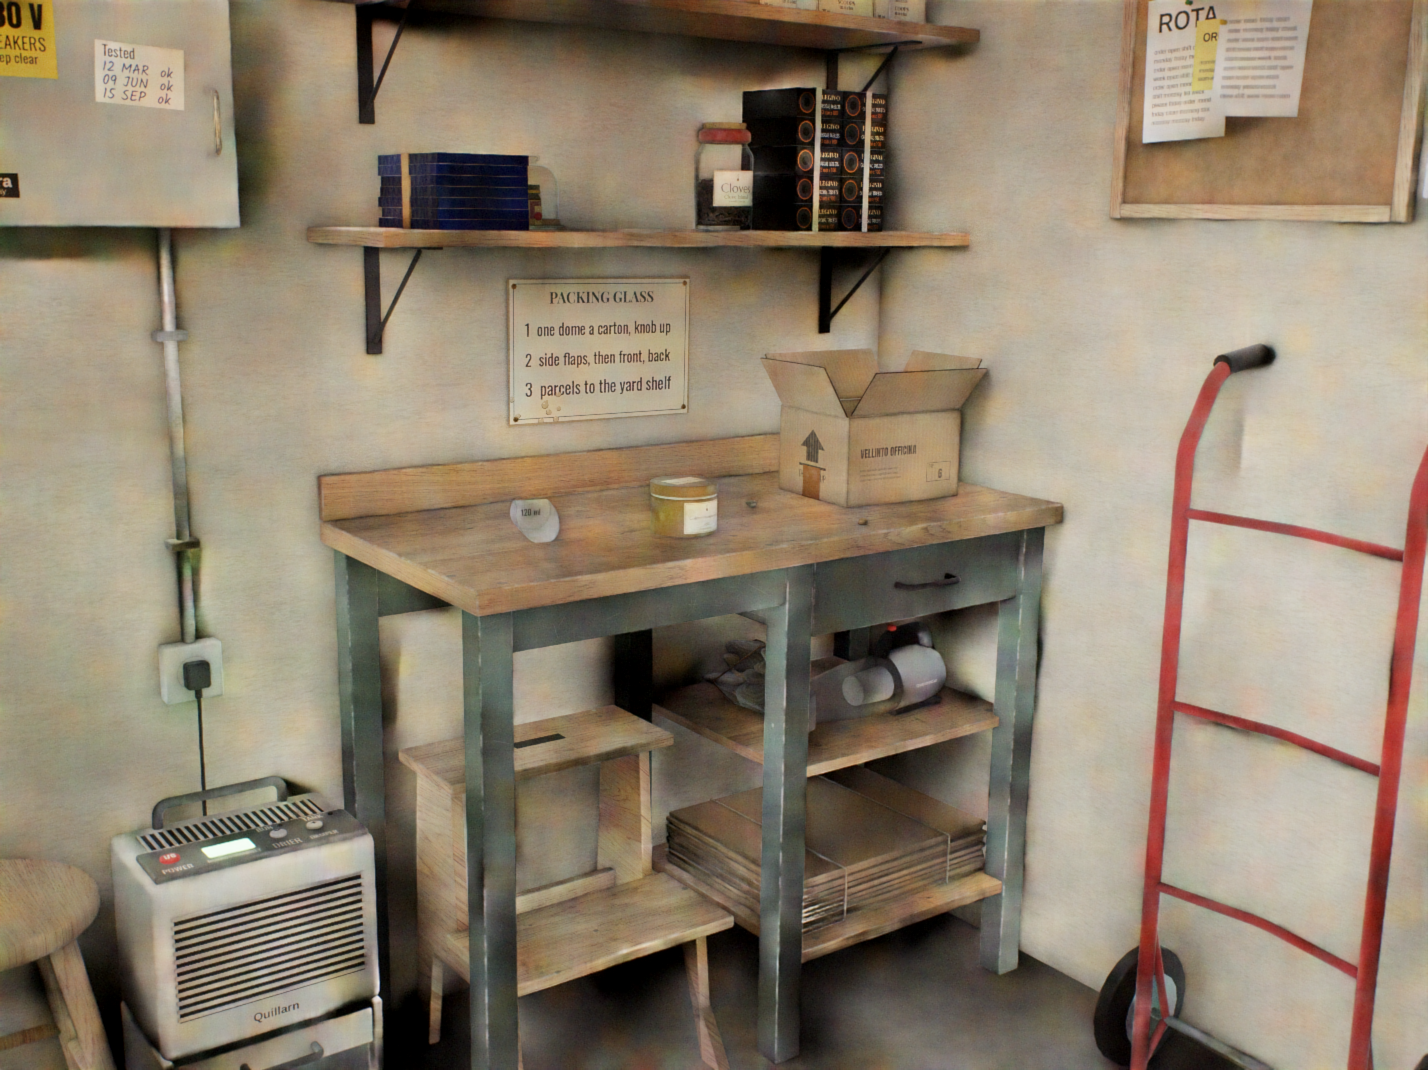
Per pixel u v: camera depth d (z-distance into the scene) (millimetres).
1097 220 2464
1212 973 2452
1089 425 2527
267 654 2306
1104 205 2449
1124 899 2584
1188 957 2487
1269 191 2188
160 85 1944
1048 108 2519
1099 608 2554
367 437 2337
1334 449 2170
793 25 2373
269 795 2350
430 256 2344
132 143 1937
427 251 2340
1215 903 2211
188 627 2201
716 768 2879
